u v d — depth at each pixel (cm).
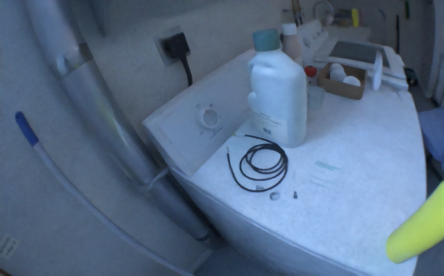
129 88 48.0
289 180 38.7
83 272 45.0
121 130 40.0
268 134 48.1
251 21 78.0
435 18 63.9
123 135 40.7
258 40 33.2
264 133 49.6
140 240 64.7
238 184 41.5
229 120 55.5
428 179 81.0
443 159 50.4
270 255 51.2
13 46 18.5
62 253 38.4
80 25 31.0
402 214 21.9
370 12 173.4
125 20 39.6
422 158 26.9
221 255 108.7
